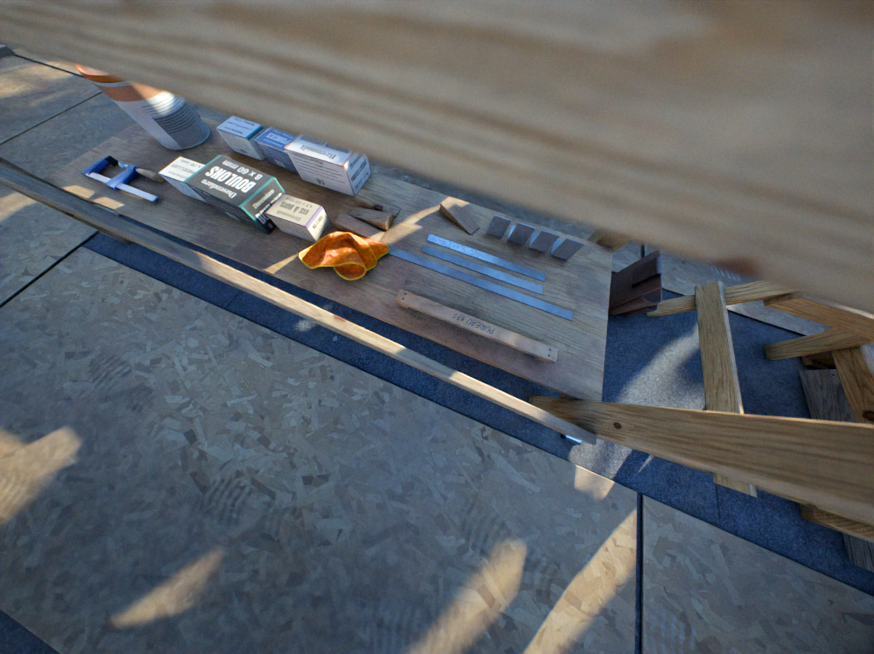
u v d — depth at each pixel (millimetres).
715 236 58
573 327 531
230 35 60
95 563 493
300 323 738
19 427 587
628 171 53
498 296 556
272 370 667
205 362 669
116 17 68
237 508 539
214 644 454
